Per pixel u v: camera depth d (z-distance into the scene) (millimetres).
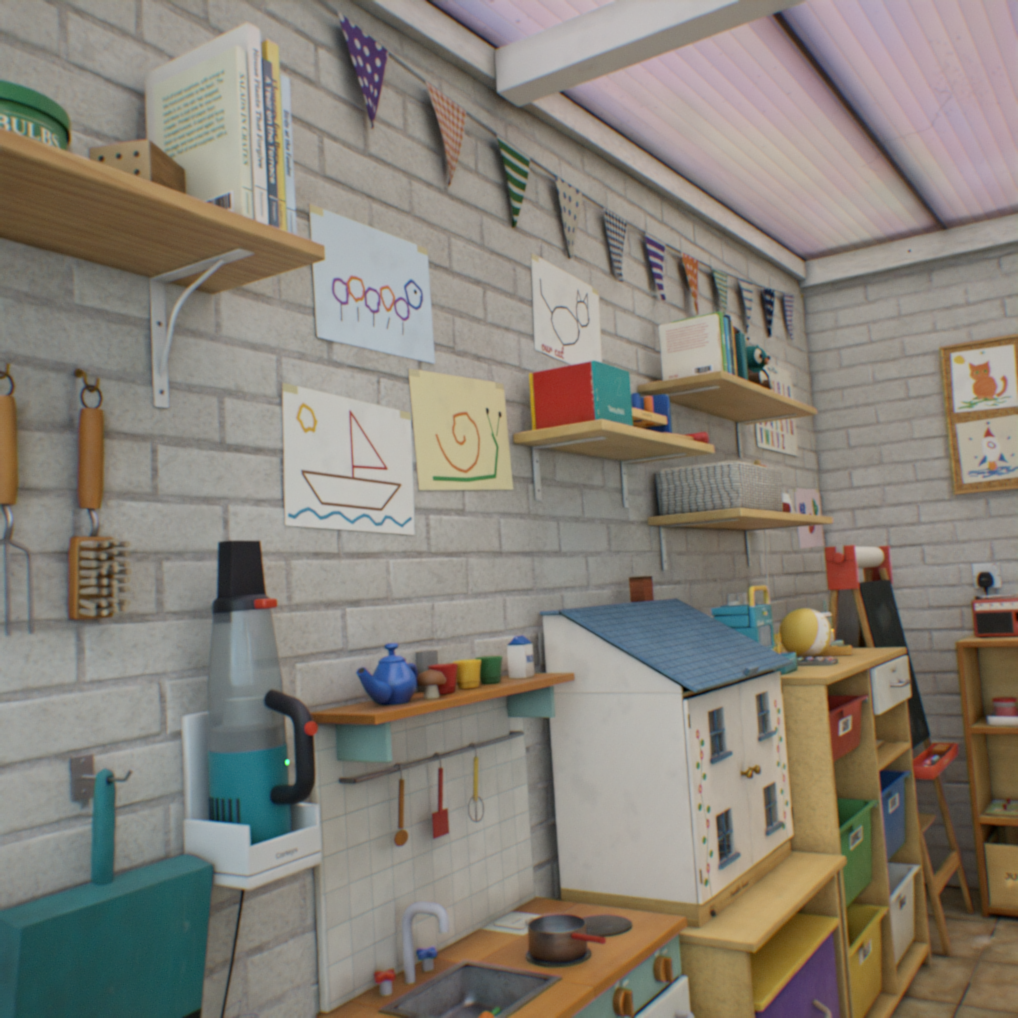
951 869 3133
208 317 1384
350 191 1668
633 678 1871
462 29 1944
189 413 1341
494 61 2033
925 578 3591
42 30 1211
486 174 2025
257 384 1449
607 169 2503
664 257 2762
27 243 1161
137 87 1320
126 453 1253
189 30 1406
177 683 1284
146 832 1225
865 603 3056
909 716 3150
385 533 1656
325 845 1451
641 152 2614
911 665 3342
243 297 1445
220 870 1216
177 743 1276
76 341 1211
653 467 2563
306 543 1501
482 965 1563
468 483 1865
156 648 1263
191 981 1199
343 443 1588
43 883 1110
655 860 1835
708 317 2480
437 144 1891
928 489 3595
